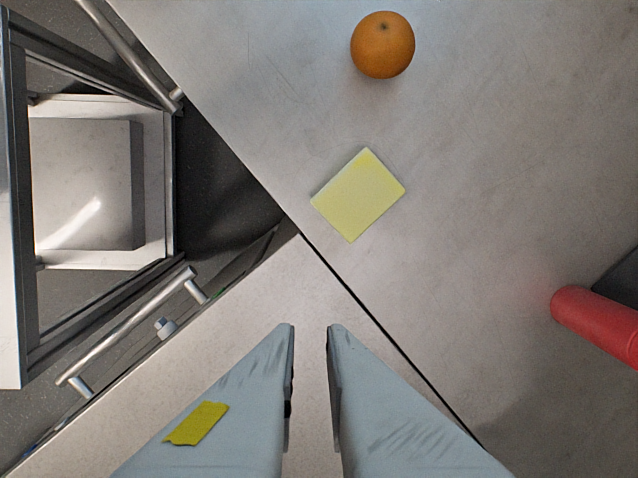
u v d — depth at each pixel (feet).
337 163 1.942
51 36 2.263
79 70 2.547
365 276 2.006
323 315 2.021
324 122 1.919
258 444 0.264
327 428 2.087
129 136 3.963
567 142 1.964
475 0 1.880
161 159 4.320
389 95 1.915
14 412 5.083
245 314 2.009
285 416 0.341
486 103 1.932
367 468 0.247
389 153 1.944
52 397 5.077
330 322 2.026
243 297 1.999
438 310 2.036
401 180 1.960
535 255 2.021
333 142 1.931
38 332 2.220
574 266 2.033
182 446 0.259
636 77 1.940
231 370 0.370
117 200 4.027
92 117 4.252
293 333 0.476
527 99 1.936
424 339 2.051
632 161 1.984
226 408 0.302
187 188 4.847
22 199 2.072
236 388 0.335
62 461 2.063
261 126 1.913
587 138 1.965
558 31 1.906
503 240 2.007
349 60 1.892
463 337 2.056
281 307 2.011
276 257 1.983
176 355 2.021
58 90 4.682
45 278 4.913
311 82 1.898
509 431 2.119
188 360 2.026
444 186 1.969
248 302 2.003
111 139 3.961
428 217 1.984
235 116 1.904
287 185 1.946
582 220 2.008
